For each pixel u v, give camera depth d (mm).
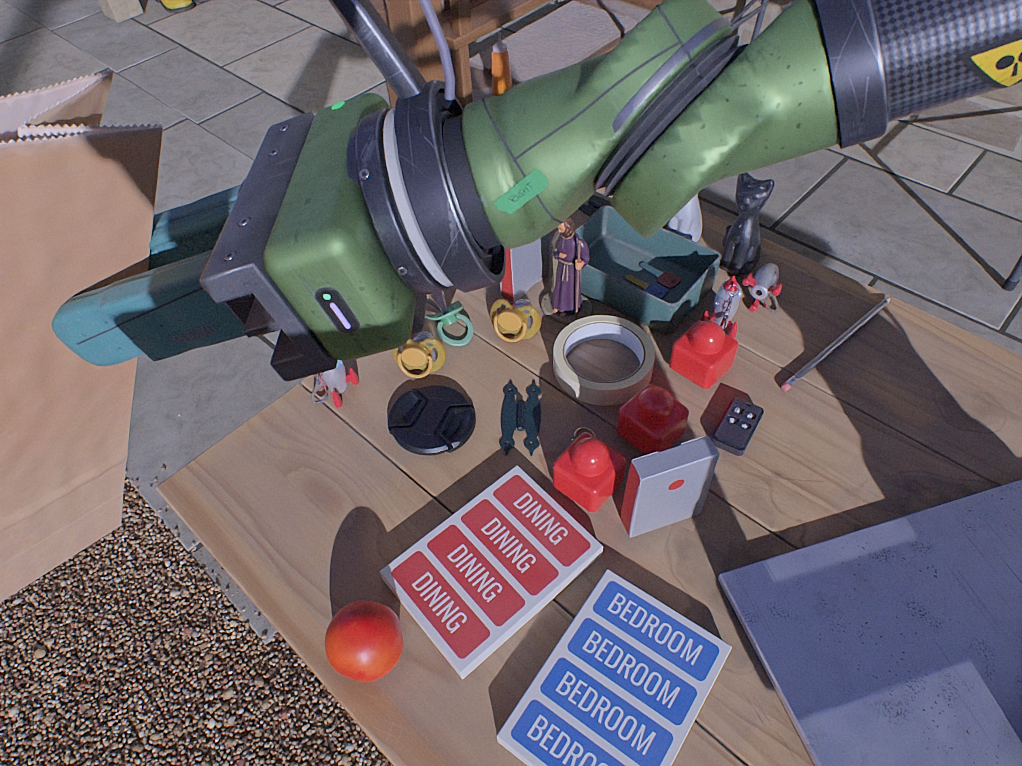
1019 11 171
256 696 1254
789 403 670
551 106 209
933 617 525
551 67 2336
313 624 556
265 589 577
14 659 1324
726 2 2479
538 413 675
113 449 366
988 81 184
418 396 687
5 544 350
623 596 542
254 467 655
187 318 248
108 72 238
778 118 195
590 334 728
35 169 215
